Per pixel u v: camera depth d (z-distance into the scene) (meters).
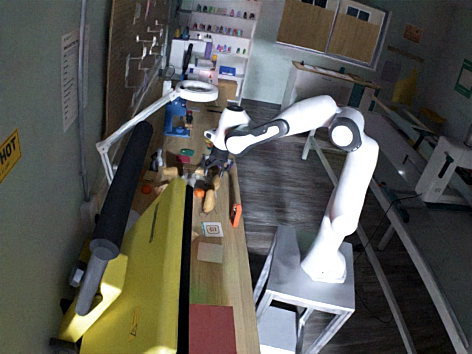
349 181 1.075
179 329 0.399
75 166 0.957
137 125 0.523
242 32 4.377
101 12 0.917
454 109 4.408
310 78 4.536
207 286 1.152
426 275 1.520
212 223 1.445
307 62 4.759
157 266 0.485
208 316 0.900
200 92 1.171
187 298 0.451
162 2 2.065
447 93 4.579
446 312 1.273
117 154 1.449
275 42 4.640
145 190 1.501
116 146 1.450
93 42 0.919
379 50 4.710
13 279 0.542
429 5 4.153
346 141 0.966
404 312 2.167
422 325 2.058
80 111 0.883
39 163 0.671
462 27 4.030
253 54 4.648
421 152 3.150
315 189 3.431
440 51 4.636
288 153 3.994
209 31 4.267
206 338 0.835
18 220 0.575
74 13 0.699
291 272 1.314
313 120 1.051
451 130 4.483
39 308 0.674
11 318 0.512
